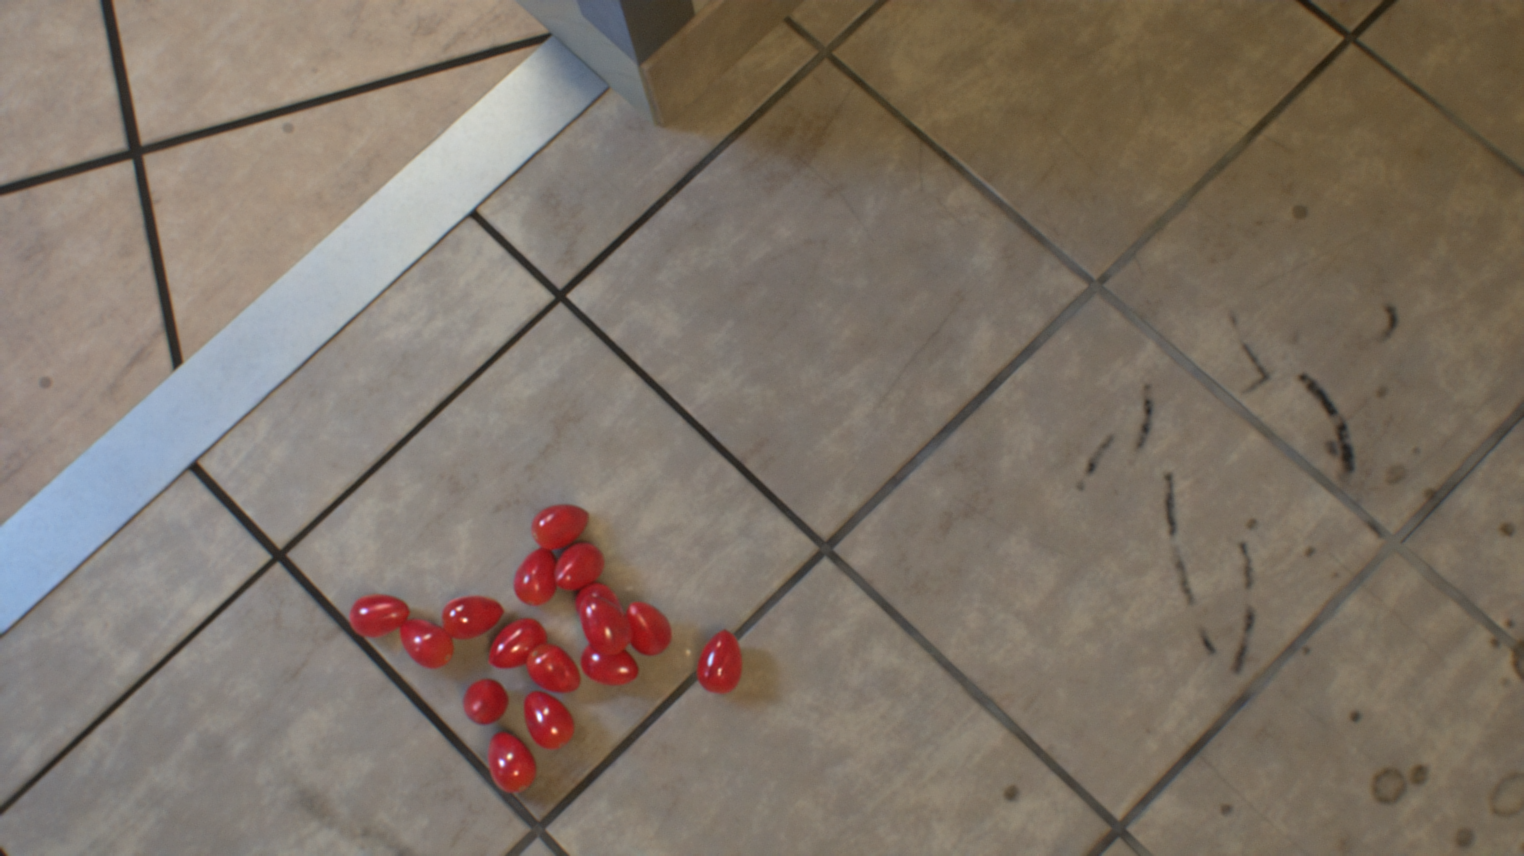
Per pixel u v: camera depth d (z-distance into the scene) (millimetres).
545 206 1199
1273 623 1095
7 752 1123
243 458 1165
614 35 1123
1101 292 1160
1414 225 1157
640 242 1188
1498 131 1171
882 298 1167
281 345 1182
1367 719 1076
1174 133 1185
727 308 1172
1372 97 1182
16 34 1260
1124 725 1084
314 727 1115
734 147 1202
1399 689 1080
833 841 1077
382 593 1136
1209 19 1205
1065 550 1115
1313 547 1106
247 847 1098
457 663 1120
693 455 1147
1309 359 1138
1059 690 1092
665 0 1101
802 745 1093
